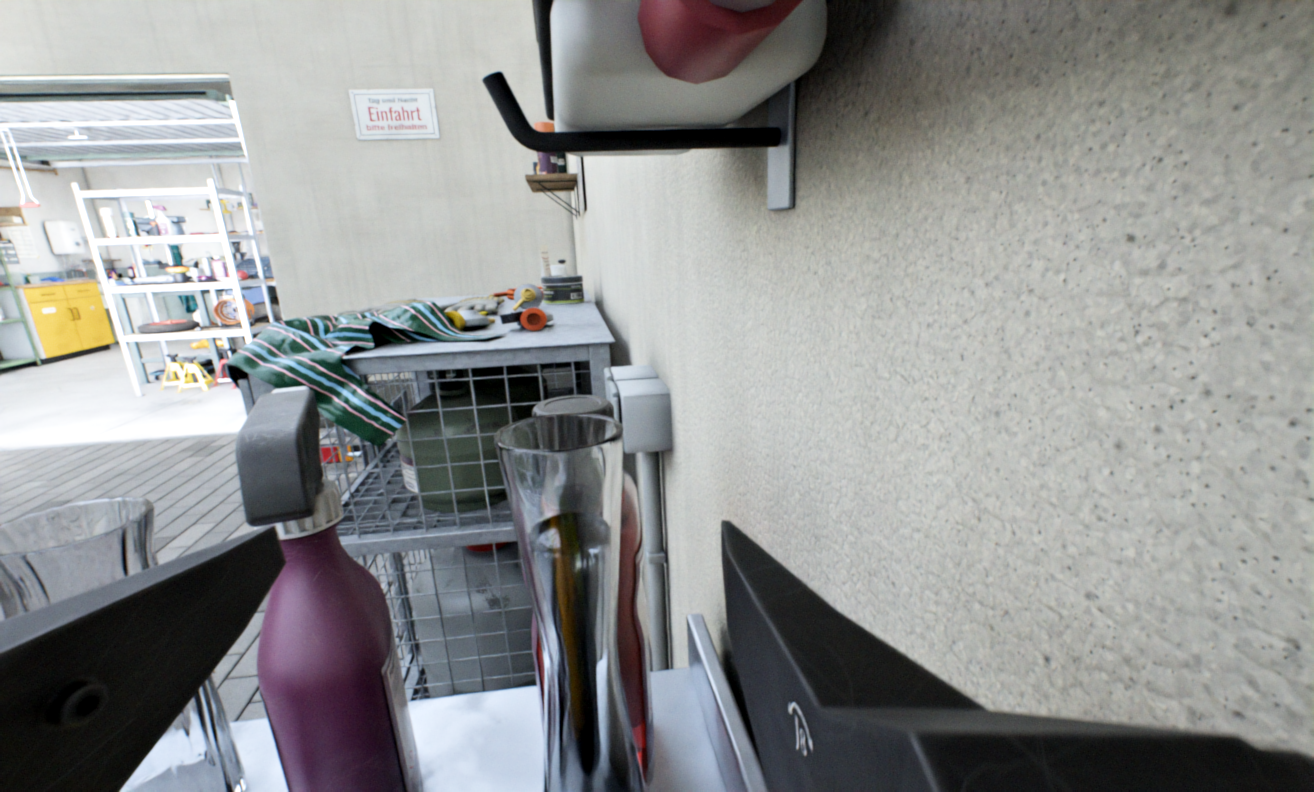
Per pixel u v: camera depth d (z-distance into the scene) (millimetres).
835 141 197
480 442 941
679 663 676
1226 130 83
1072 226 109
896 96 161
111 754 91
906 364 167
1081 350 110
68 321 6587
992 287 131
